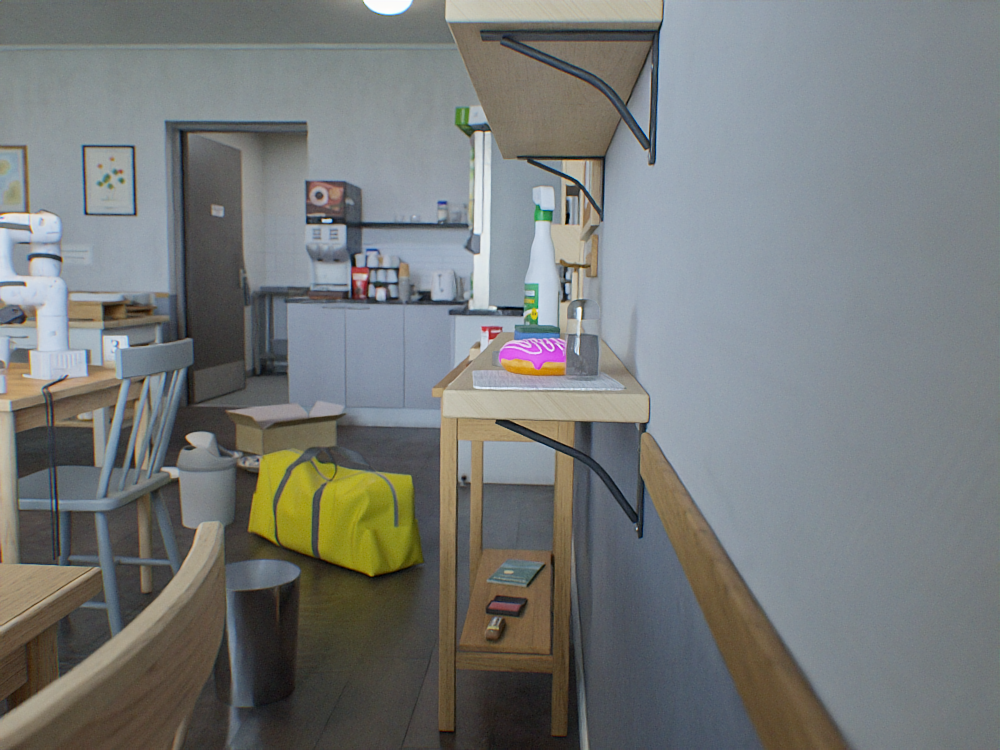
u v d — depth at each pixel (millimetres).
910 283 235
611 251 1446
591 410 839
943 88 217
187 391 6922
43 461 4809
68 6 5498
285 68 6380
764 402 393
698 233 582
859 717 266
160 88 6449
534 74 1009
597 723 1546
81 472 2560
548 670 1985
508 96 1134
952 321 210
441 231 6448
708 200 547
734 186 468
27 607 779
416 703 2144
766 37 403
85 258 6625
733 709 443
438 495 4194
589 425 2107
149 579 2849
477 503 2710
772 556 373
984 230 195
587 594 2023
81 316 4576
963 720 200
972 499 198
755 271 416
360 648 2456
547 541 3485
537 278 1503
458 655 1994
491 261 4375
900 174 243
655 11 794
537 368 946
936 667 214
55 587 830
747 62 442
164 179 6524
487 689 2223
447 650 1985
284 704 2129
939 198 218
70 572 872
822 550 305
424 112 6357
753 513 409
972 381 199
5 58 6491
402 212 6449
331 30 5964
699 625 546
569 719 2077
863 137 273
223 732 1993
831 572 295
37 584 837
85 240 6612
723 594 425
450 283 5912
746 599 394
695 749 550
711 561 458
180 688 508
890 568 245
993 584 188
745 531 425
